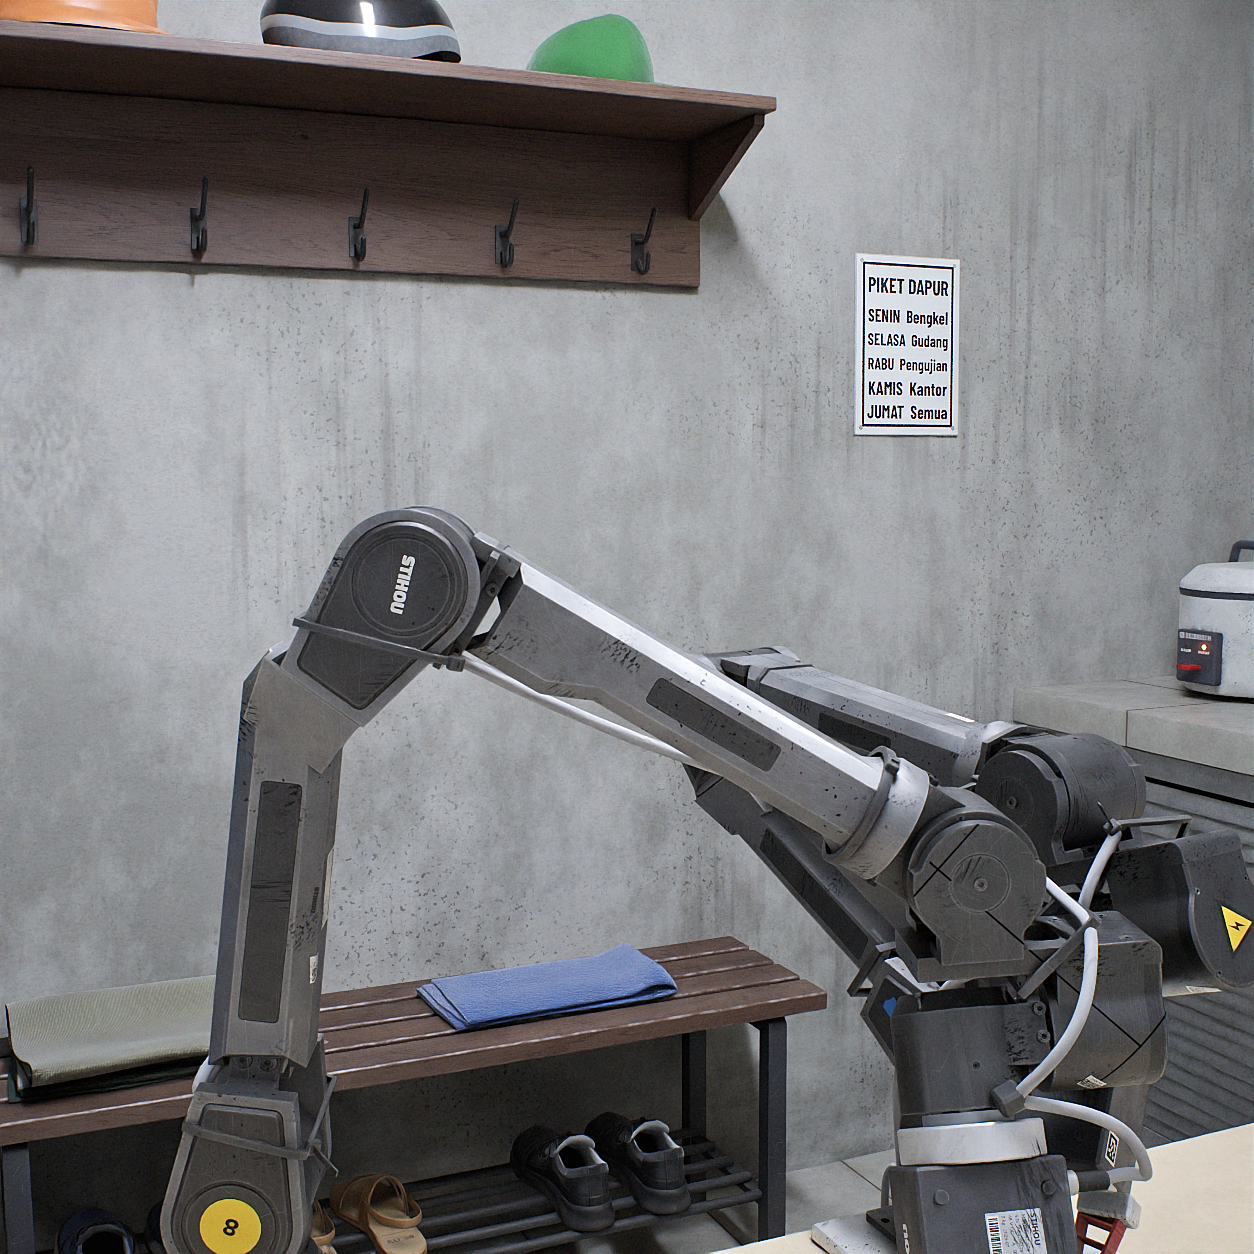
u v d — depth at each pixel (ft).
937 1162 2.158
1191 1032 7.934
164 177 6.814
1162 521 9.421
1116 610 9.334
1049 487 9.043
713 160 7.595
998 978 2.908
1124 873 2.439
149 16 6.171
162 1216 2.136
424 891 7.685
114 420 6.884
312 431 7.252
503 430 7.637
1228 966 2.334
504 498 7.672
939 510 8.739
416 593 2.056
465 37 7.379
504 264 7.428
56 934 6.978
